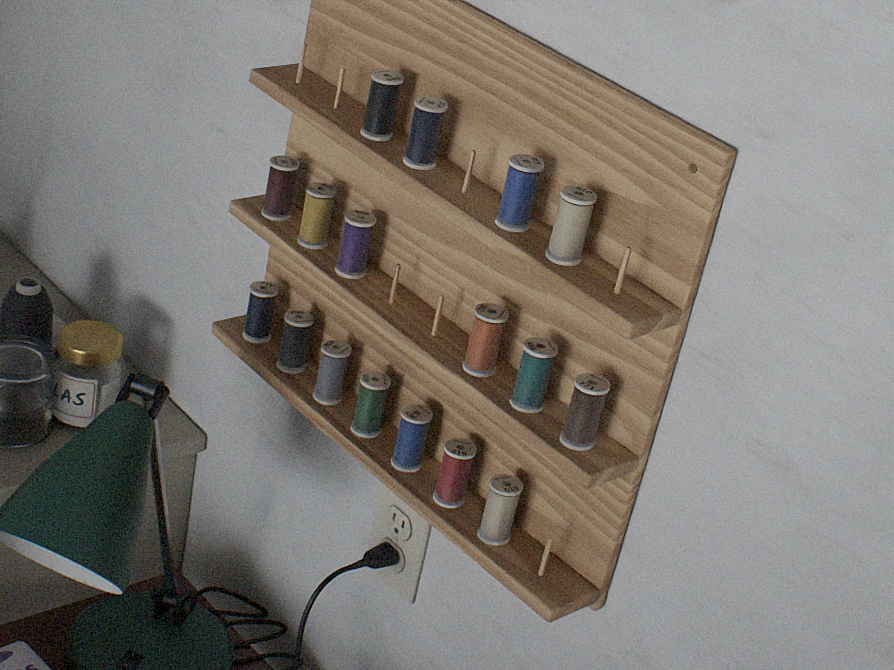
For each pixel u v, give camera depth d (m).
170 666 1.436
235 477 1.597
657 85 1.146
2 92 1.885
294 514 1.528
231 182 1.543
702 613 1.162
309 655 1.540
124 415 1.257
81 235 1.775
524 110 1.227
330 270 1.347
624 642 1.223
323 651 1.521
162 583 1.580
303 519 1.518
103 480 1.206
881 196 1.021
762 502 1.112
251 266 1.533
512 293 1.256
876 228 1.026
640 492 1.195
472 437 1.307
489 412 1.208
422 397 1.348
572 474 1.150
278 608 1.569
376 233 1.370
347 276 1.341
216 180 1.562
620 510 1.195
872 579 1.050
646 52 1.151
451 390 1.320
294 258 1.368
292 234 1.394
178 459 1.627
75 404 1.558
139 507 1.226
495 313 1.229
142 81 1.645
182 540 1.679
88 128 1.738
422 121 1.251
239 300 1.555
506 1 1.247
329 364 1.372
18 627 1.466
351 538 1.465
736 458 1.126
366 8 1.350
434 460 1.340
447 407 1.326
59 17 1.763
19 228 1.888
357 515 1.454
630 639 1.218
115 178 1.705
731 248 1.112
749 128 1.092
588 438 1.167
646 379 1.163
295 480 1.520
